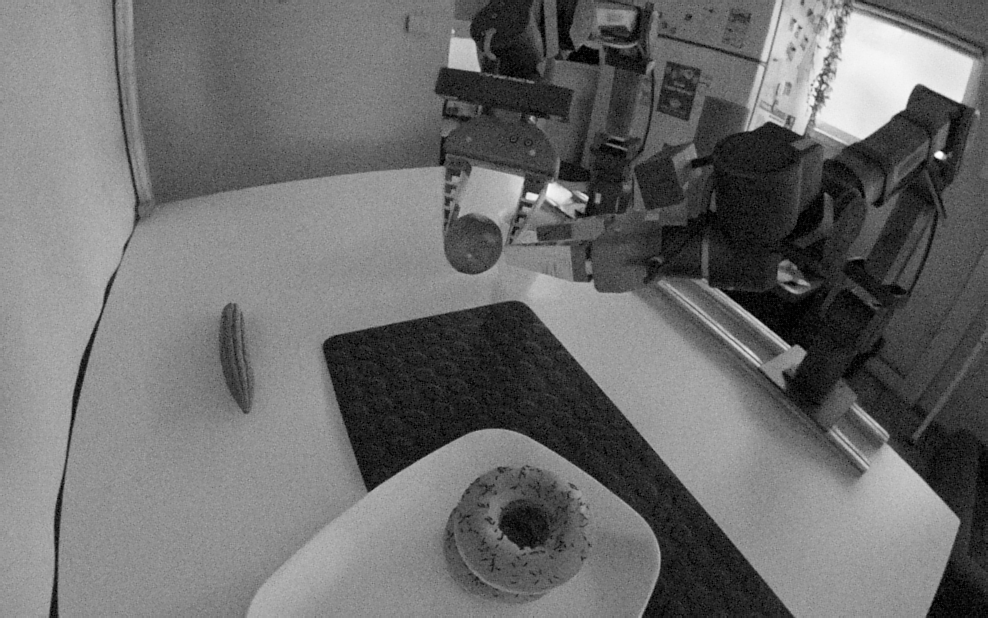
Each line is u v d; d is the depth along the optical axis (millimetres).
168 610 241
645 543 343
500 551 274
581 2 382
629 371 568
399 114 1600
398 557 323
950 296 1428
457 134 416
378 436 429
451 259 402
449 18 1451
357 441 419
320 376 484
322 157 1538
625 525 360
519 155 407
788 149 231
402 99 1568
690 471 446
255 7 1076
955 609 713
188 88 1109
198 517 316
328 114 1451
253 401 436
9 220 260
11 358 245
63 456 305
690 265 309
